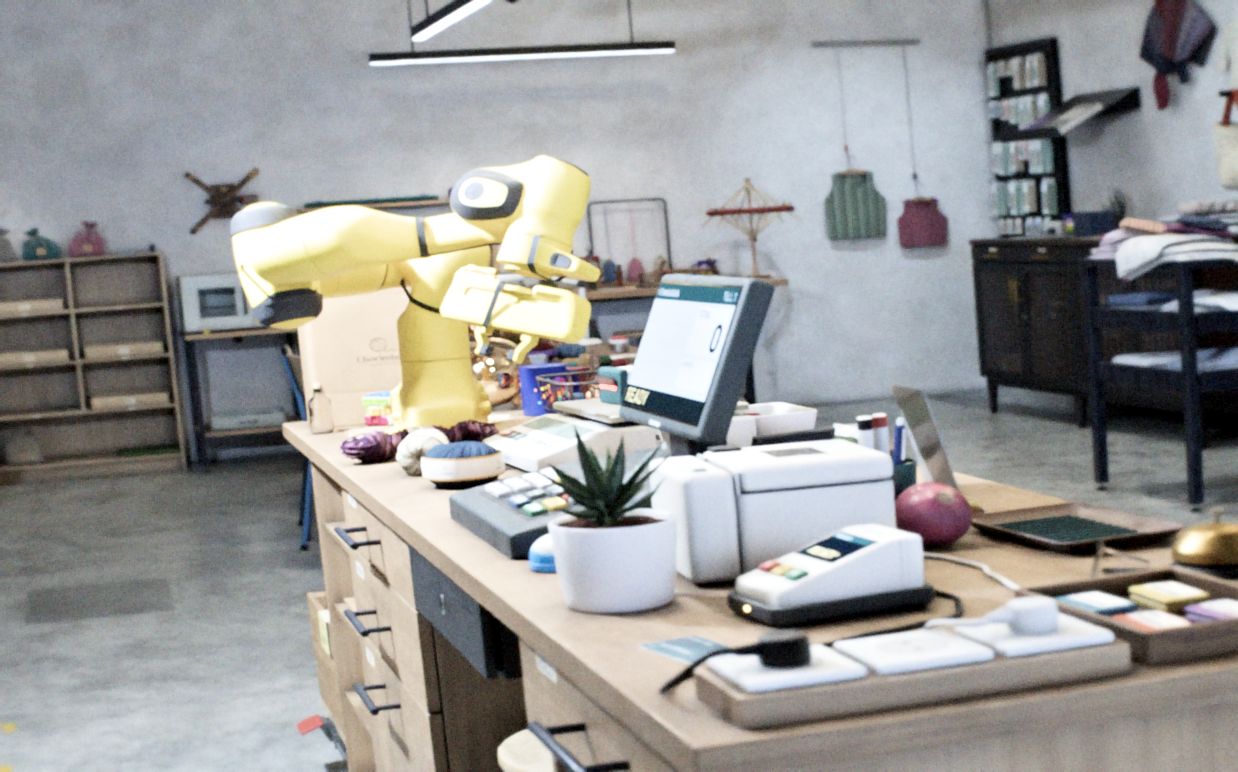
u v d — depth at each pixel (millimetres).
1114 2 9305
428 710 2438
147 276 9565
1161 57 8749
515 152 10002
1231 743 1366
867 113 10484
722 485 1751
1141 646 1359
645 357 2264
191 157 9575
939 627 1535
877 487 1781
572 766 1482
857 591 1591
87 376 9533
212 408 9721
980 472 7656
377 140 9810
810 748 1256
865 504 1780
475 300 2578
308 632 5372
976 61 10625
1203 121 8708
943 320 10714
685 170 10248
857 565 1589
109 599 6029
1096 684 1319
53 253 9180
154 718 4467
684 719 1306
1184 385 6354
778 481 1761
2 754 4188
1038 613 1356
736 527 1762
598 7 10042
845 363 10586
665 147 10207
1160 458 7702
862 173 10438
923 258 10649
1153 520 1876
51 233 9430
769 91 10328
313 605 3977
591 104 10082
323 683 3997
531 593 1787
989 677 1314
